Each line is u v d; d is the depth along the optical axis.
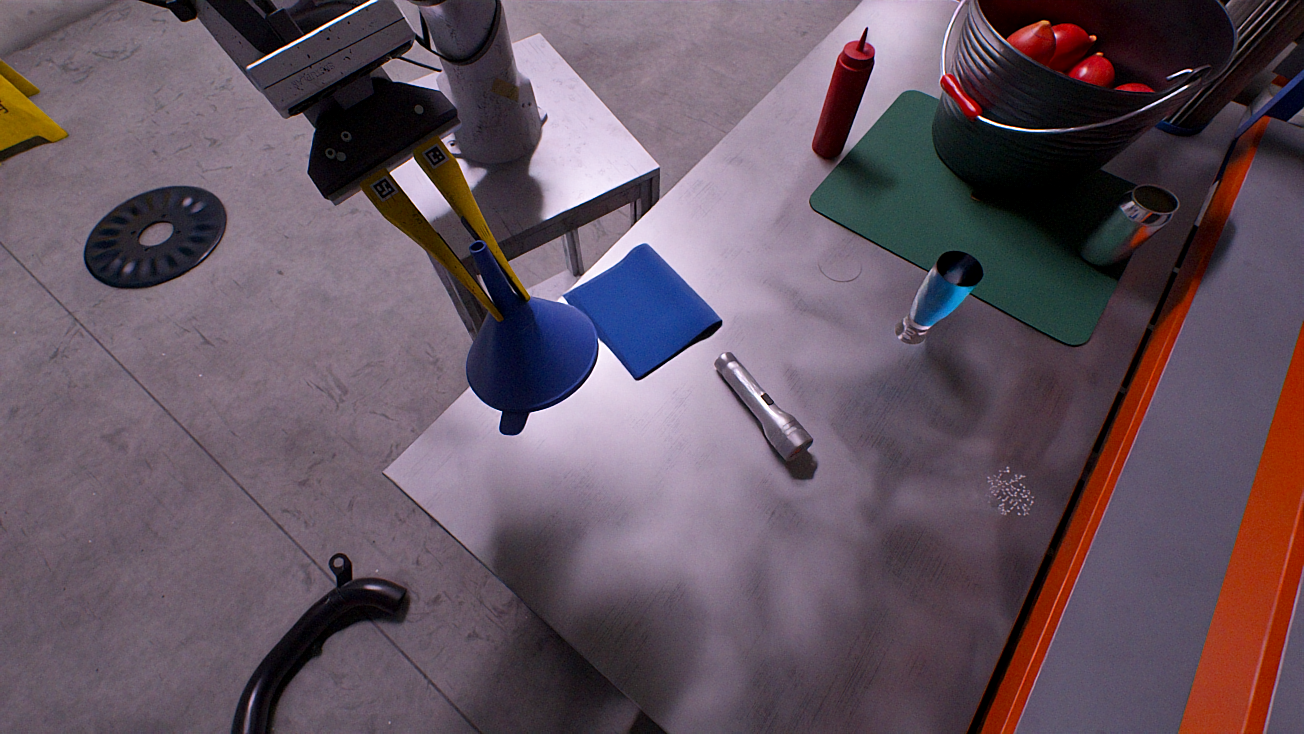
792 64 2.434
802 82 1.081
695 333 0.815
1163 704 0.600
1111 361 0.799
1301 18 0.830
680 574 0.672
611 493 0.718
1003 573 0.670
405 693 1.362
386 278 1.929
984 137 0.867
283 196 2.106
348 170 0.378
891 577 0.669
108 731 1.334
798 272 0.875
